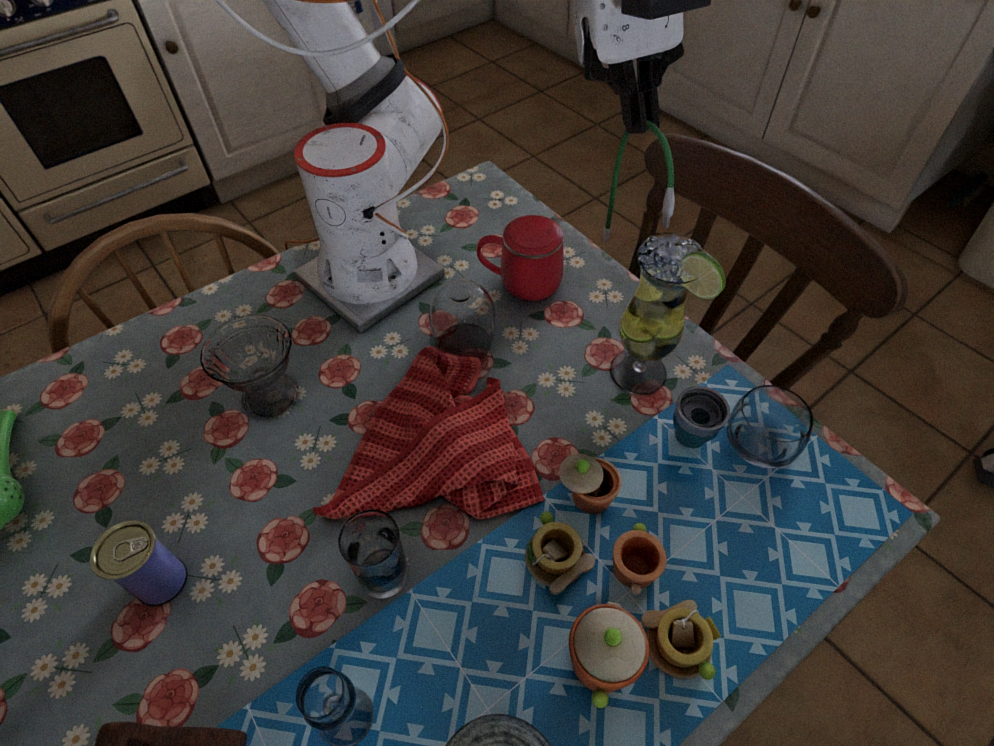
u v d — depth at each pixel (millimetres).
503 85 2835
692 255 675
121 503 763
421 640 662
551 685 634
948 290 2019
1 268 1939
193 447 810
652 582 696
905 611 1410
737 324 1941
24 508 761
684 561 710
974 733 1263
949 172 2400
